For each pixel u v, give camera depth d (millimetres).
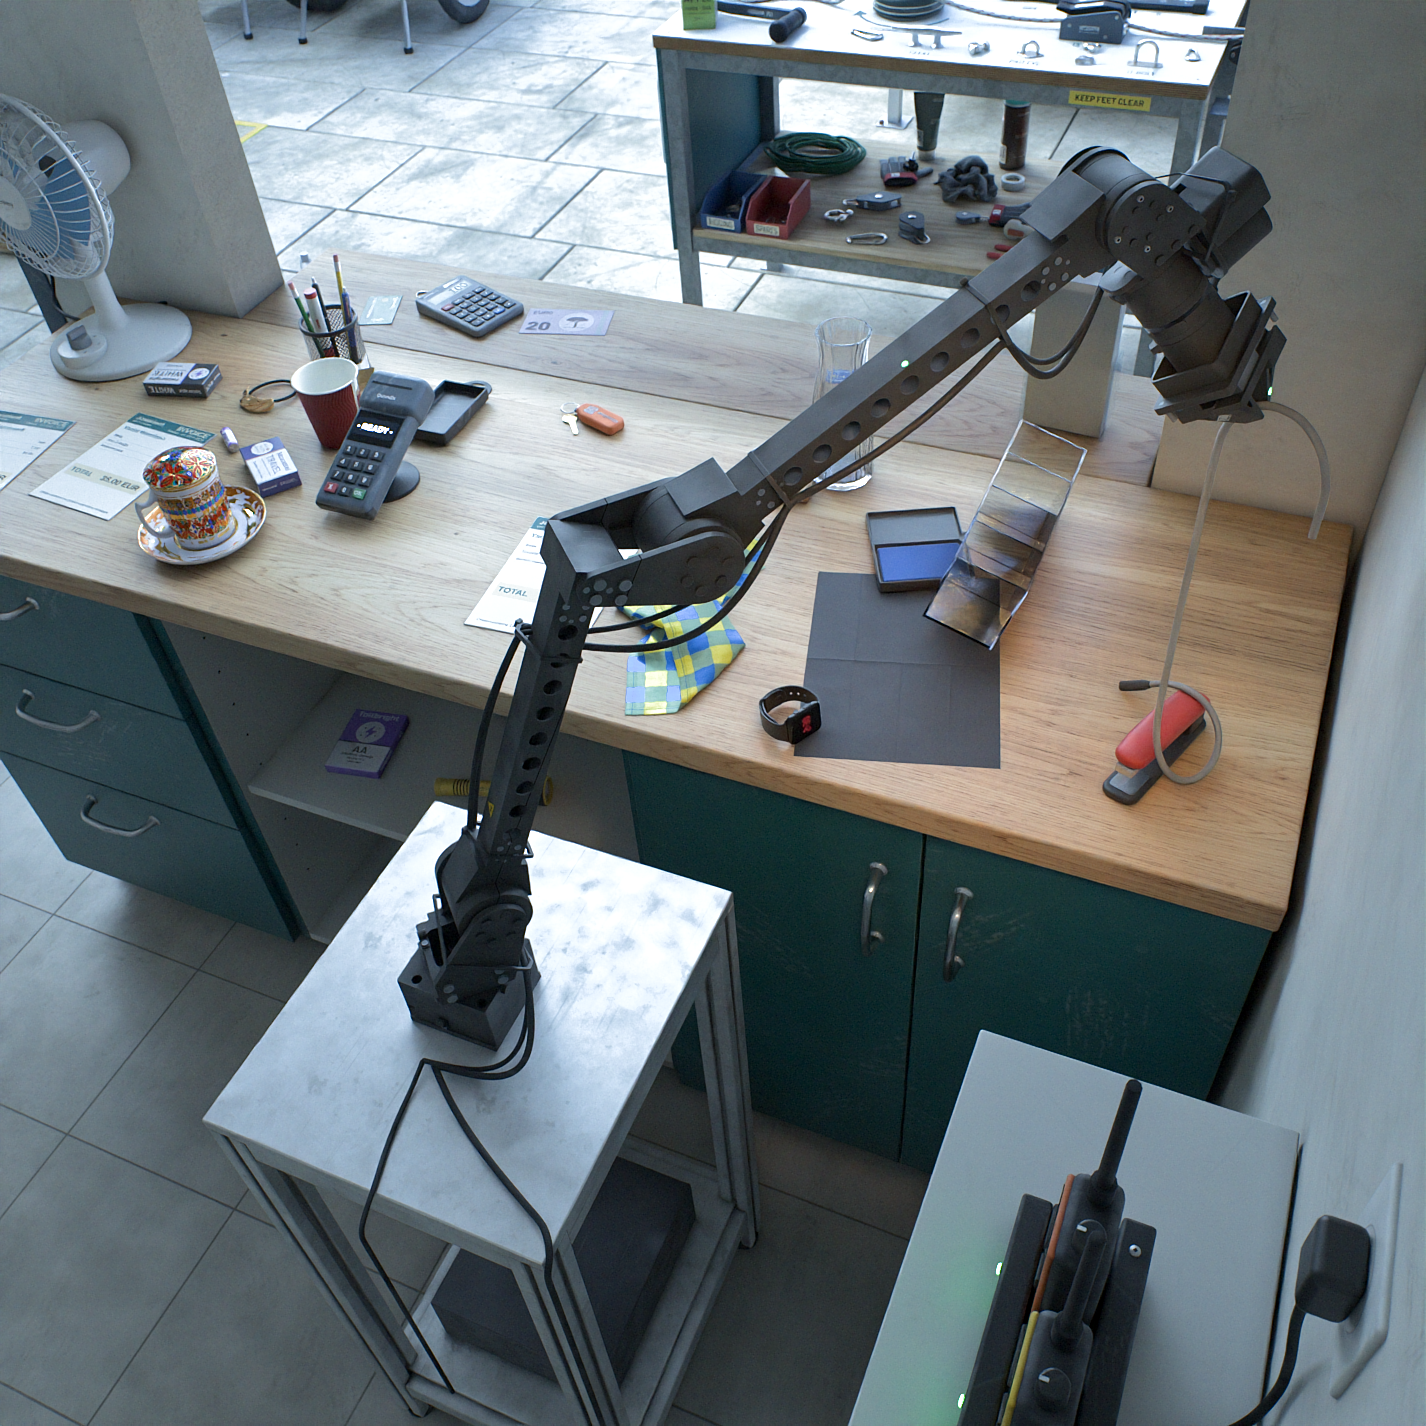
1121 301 1043
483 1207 1177
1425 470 1211
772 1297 1911
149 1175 2103
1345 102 1311
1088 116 4546
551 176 4497
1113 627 1514
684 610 1550
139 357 2033
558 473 1788
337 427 1833
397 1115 1238
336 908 2292
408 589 1642
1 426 1956
